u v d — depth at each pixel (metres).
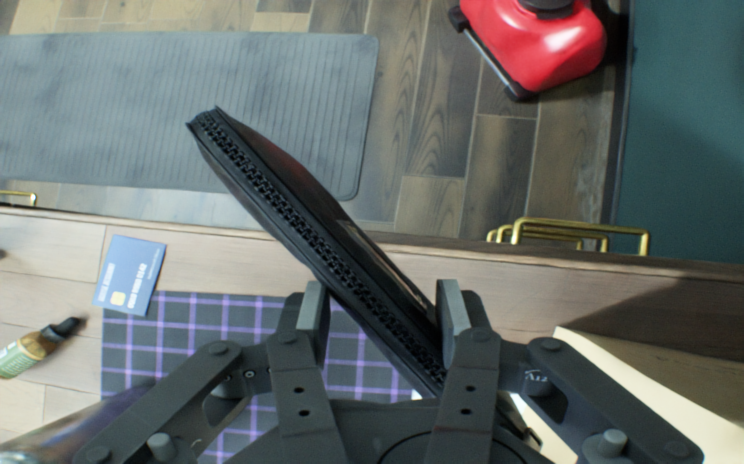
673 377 0.269
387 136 1.431
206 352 0.149
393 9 1.451
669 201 0.982
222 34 1.491
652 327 0.435
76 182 1.508
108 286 0.481
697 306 0.432
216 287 0.474
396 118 1.432
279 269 0.470
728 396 0.242
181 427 0.127
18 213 0.500
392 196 1.420
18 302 0.494
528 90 1.327
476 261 0.453
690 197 0.896
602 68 1.342
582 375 0.135
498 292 0.450
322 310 0.174
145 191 1.490
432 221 1.406
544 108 1.394
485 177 1.399
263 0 1.492
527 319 0.446
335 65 1.451
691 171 0.904
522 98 1.355
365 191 1.428
